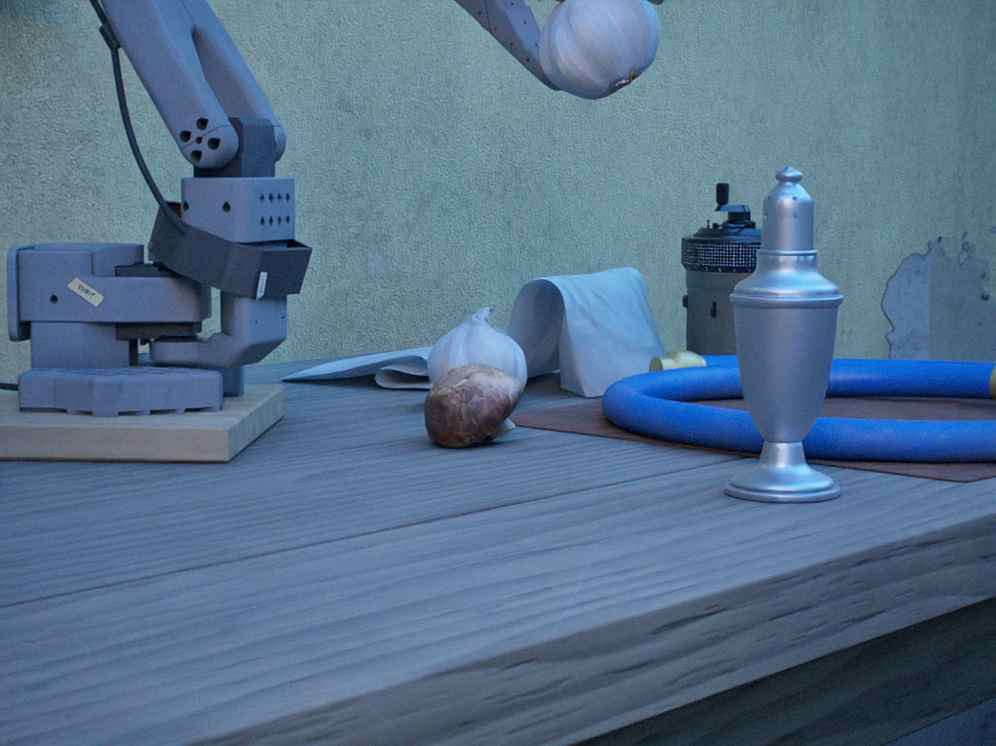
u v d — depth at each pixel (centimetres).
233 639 54.8
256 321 89.7
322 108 132.2
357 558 65.8
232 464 85.5
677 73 162.2
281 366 124.0
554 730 56.0
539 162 149.7
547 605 59.2
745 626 63.1
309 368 123.0
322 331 133.7
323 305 133.6
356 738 49.9
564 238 152.7
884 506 76.2
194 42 91.3
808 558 66.3
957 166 199.4
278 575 63.1
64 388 88.3
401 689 51.0
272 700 48.8
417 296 140.6
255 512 74.0
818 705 80.2
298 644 54.3
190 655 53.1
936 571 72.5
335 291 134.4
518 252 148.6
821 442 86.3
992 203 205.6
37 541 68.3
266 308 90.5
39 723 46.7
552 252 151.7
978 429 85.7
